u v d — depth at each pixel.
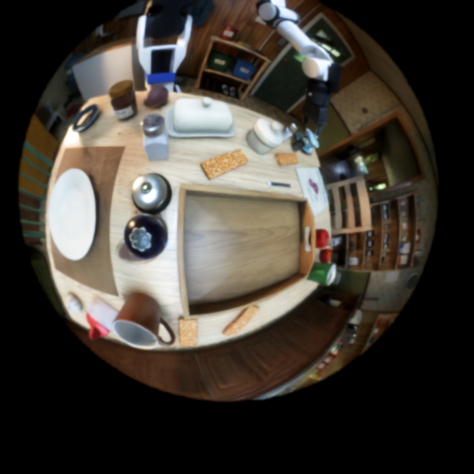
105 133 0.174
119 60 0.301
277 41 0.675
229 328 0.168
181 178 0.236
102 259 0.124
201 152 0.267
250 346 0.529
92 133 0.155
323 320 0.571
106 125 0.177
